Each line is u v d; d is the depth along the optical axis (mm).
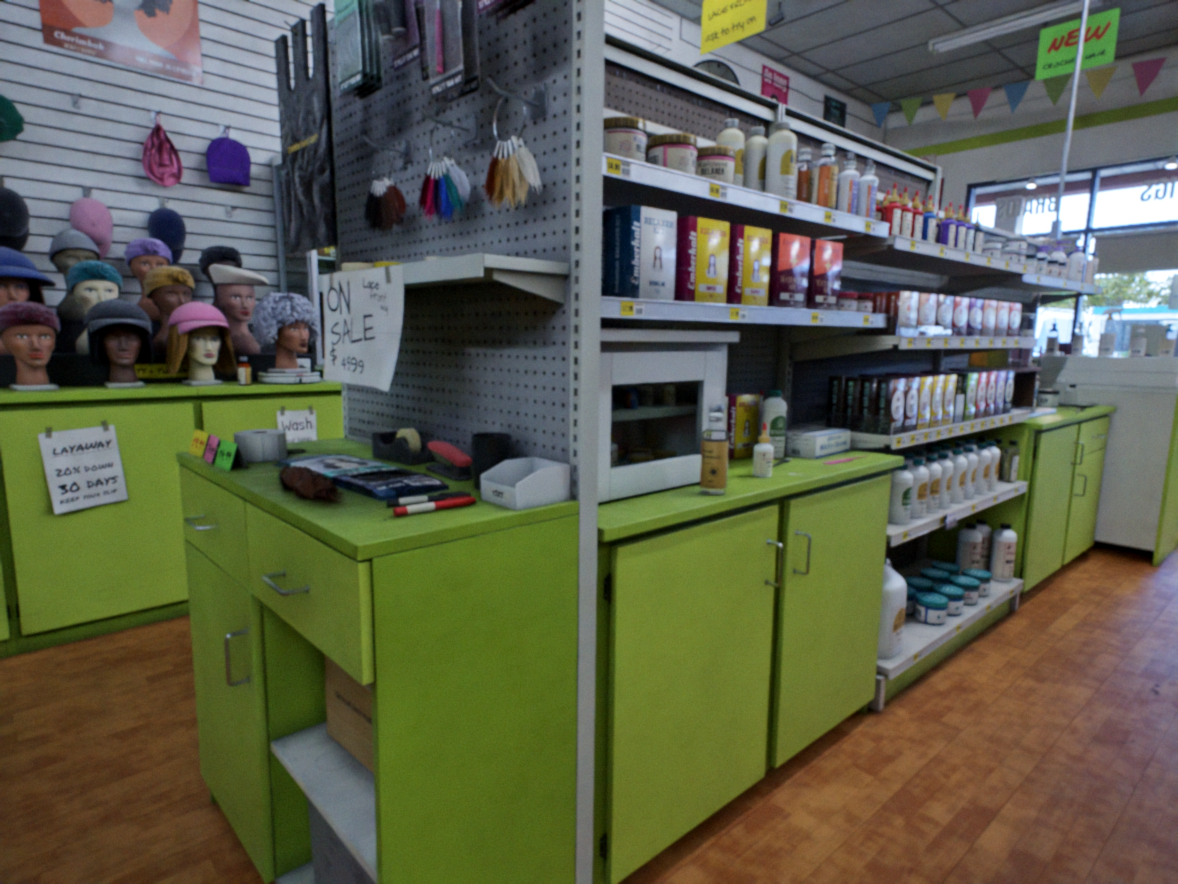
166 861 1530
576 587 1176
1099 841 1630
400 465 1452
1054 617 2923
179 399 2721
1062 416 3116
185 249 3484
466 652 1039
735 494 1490
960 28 5803
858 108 7531
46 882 1478
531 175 1075
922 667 2384
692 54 5716
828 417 2194
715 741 1544
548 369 1185
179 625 2737
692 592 1422
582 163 1074
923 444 3124
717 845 1584
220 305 3173
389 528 979
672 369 1472
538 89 1135
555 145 1117
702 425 1566
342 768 1242
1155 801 1777
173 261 3427
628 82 1797
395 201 1377
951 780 1834
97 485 2557
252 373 3187
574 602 1178
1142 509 3622
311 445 1698
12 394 2372
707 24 4306
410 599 963
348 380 1347
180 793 1750
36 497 2455
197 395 2739
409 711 985
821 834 1626
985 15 5570
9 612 2454
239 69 3540
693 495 1475
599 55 1068
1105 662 2526
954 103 7418
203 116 3459
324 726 1372
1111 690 2326
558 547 1137
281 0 3632
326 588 998
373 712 961
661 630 1369
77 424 2505
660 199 1551
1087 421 3360
